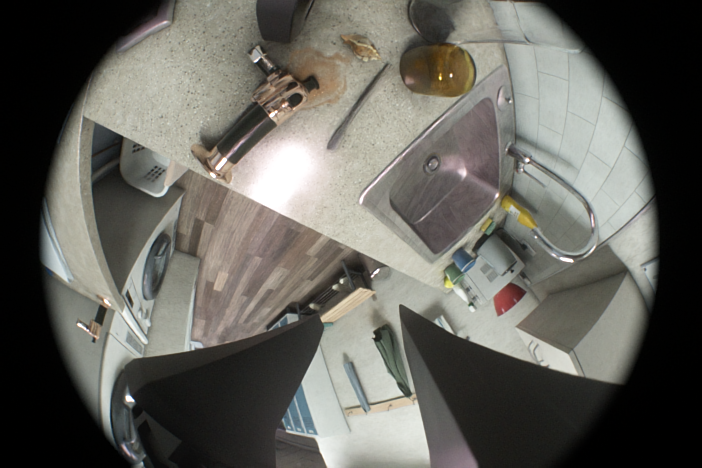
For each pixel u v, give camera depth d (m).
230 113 0.126
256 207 1.104
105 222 0.214
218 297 1.609
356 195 0.281
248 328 2.419
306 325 0.066
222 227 1.085
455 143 0.443
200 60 0.061
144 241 0.399
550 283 0.497
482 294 0.772
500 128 0.247
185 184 0.738
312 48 0.103
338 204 0.282
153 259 0.486
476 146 0.378
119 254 0.261
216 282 1.439
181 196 0.720
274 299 2.021
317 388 1.558
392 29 0.094
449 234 0.577
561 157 0.164
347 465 0.967
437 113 0.205
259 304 1.992
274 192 0.225
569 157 0.138
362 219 0.326
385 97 0.172
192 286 0.961
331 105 0.165
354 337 1.810
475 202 0.529
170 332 0.611
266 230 1.276
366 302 1.884
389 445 0.923
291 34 0.066
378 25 0.089
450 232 0.576
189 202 0.829
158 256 0.510
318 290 2.212
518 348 0.708
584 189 0.132
